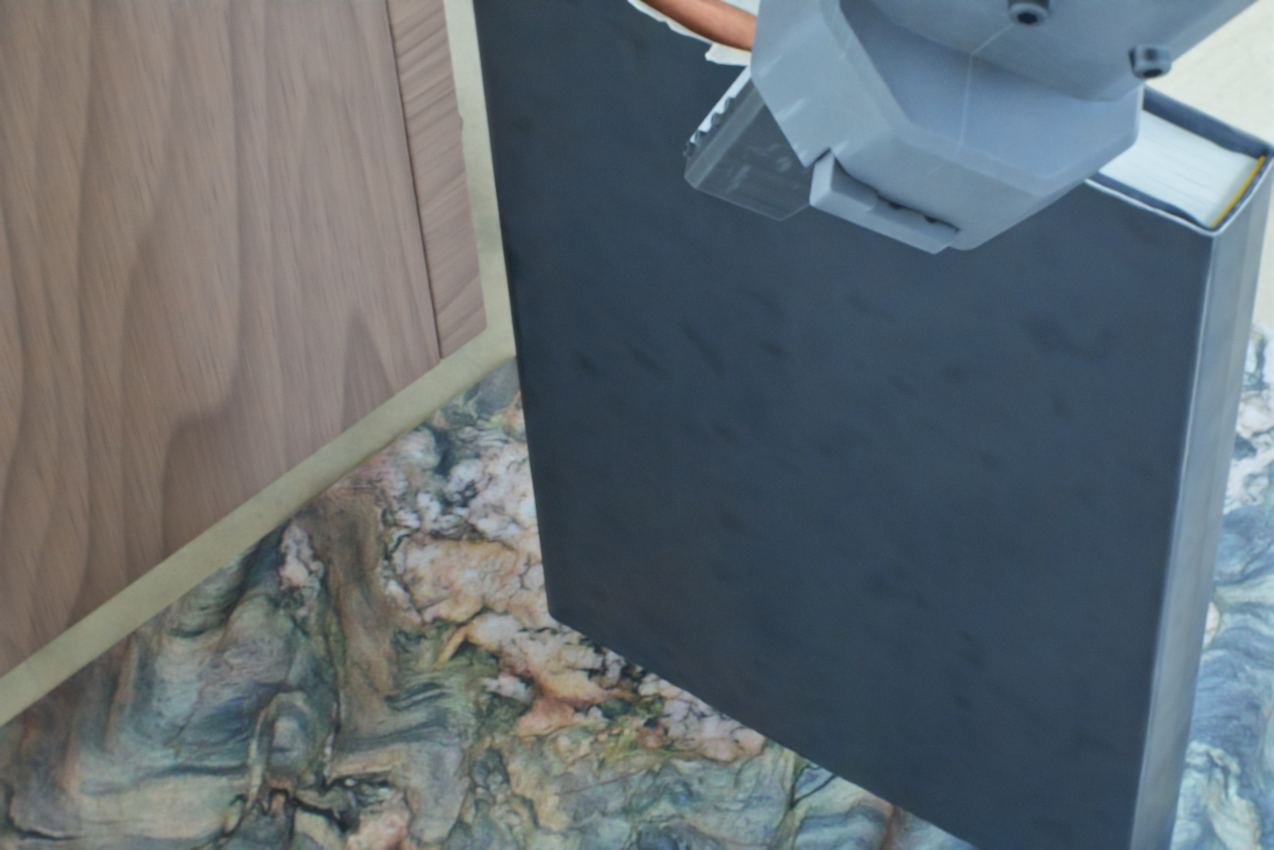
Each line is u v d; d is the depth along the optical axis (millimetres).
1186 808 715
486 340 804
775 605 686
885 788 715
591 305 646
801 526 657
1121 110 497
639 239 619
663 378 649
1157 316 547
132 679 747
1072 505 599
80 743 738
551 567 734
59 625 756
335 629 753
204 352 733
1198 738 725
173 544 768
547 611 753
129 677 748
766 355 620
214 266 717
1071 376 572
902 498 629
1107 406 572
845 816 718
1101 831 676
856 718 700
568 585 735
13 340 685
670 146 590
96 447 726
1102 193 532
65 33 641
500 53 603
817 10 481
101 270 691
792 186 555
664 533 693
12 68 636
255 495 779
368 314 767
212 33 671
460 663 746
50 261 678
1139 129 542
